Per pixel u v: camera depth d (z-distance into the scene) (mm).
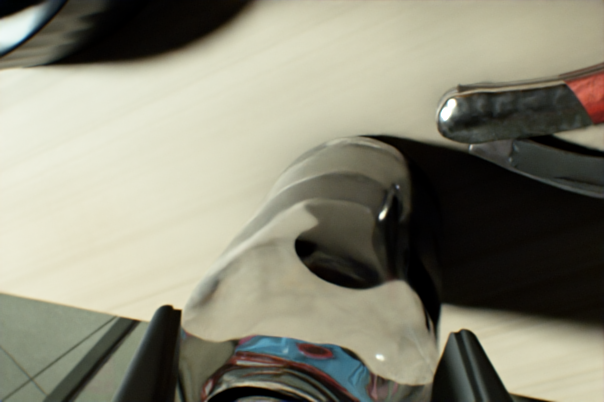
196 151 159
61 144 166
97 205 170
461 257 154
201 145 158
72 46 143
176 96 155
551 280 152
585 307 152
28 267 181
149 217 168
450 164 147
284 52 146
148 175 164
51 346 1367
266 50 147
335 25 142
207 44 149
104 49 154
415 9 137
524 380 162
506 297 155
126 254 173
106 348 823
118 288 177
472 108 130
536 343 158
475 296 157
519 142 135
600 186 135
